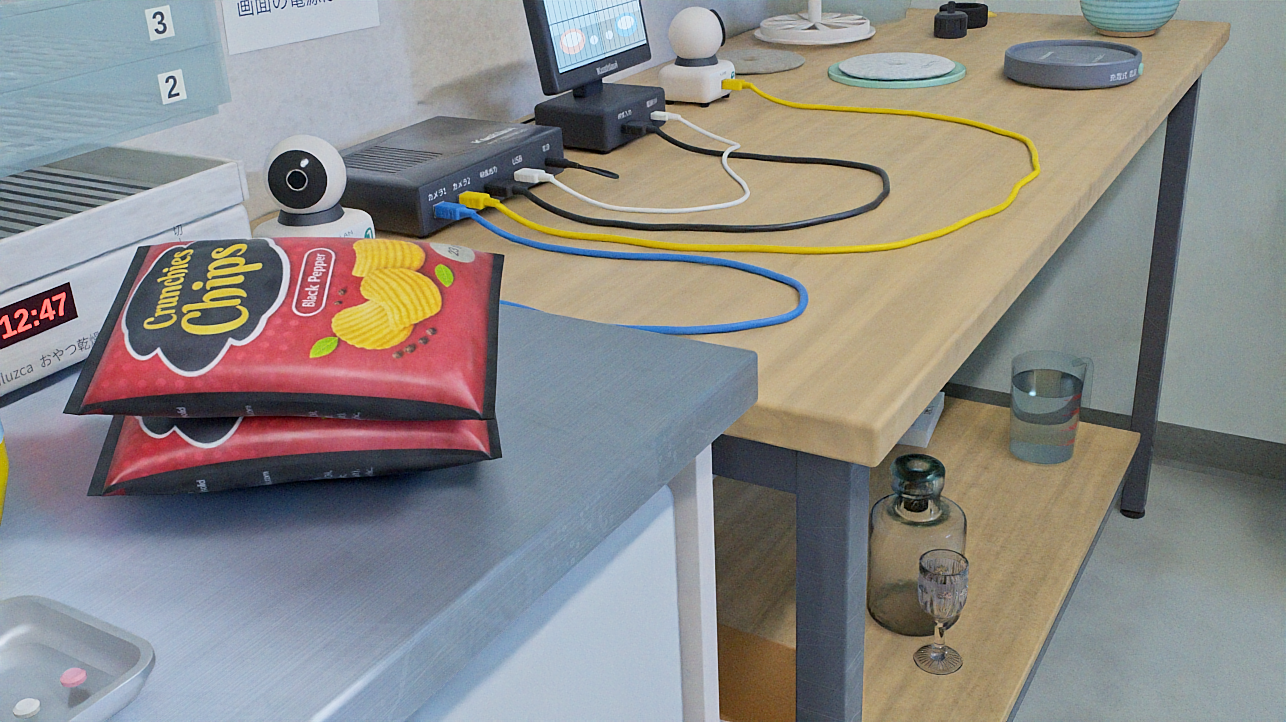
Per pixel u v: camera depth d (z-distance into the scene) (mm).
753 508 1857
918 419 2026
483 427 548
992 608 1603
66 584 481
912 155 1205
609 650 631
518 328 696
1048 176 1121
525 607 499
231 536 508
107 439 543
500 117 1408
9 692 420
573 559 526
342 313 520
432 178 1032
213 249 554
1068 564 1685
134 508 533
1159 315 1928
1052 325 2251
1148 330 1945
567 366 646
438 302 535
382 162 1087
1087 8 1705
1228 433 2160
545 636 575
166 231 693
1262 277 2035
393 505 525
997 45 1689
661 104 1325
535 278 942
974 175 1135
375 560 487
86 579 484
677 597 693
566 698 602
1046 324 2256
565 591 587
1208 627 1800
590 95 1299
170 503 535
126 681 403
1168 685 1690
